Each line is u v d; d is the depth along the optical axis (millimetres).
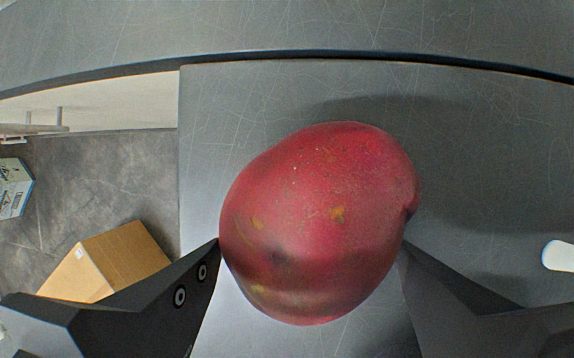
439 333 81
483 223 145
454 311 74
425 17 139
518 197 140
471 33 136
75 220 1254
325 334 166
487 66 144
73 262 856
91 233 1243
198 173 168
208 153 166
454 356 71
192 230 172
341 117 153
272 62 155
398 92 146
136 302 76
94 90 329
